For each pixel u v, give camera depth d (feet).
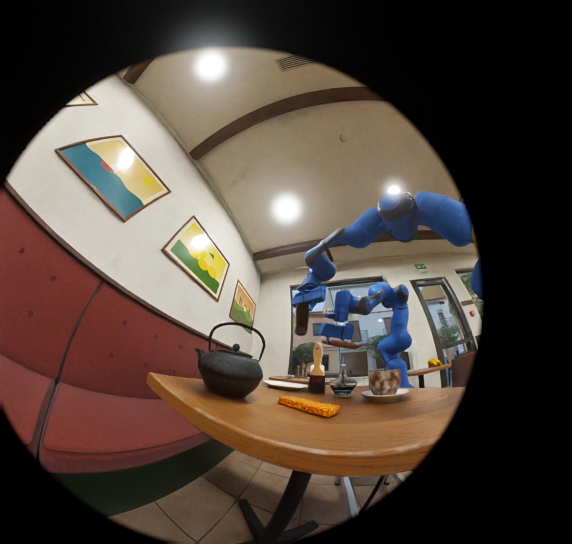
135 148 1.479
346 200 3.327
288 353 5.519
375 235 0.815
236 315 5.462
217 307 4.370
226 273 4.974
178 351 2.527
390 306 1.397
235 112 1.622
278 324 6.664
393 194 0.349
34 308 0.462
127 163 1.474
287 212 4.998
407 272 3.103
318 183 3.308
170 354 2.332
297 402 0.544
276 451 0.195
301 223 5.252
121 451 0.376
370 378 0.509
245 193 4.715
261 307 7.875
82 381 0.834
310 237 5.742
